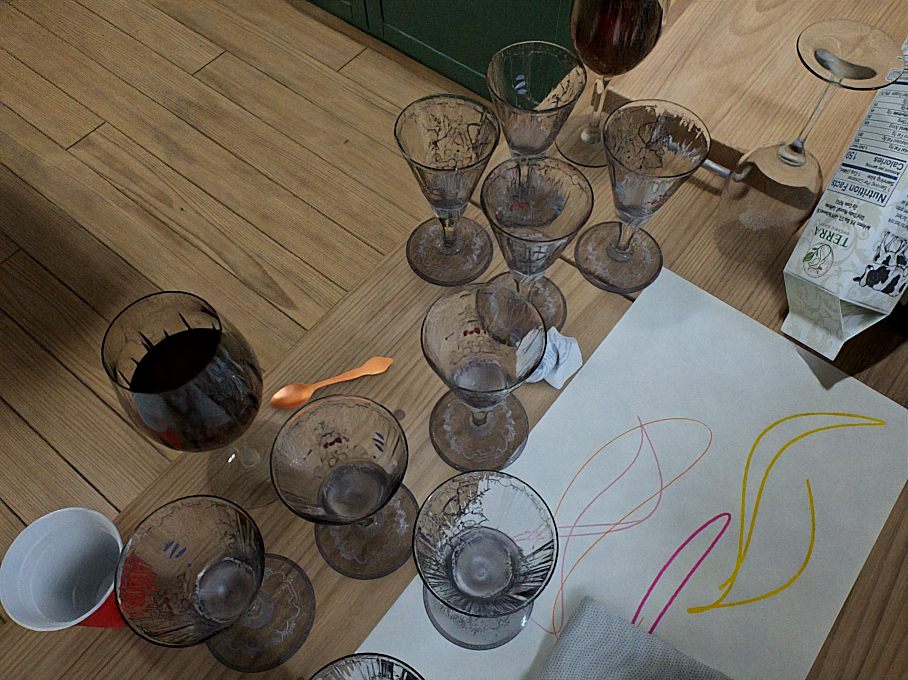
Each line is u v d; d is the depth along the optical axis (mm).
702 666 520
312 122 2088
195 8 2340
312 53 2232
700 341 675
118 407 1653
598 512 597
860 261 581
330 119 2094
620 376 658
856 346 672
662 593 565
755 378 656
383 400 648
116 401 1660
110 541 532
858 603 561
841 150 782
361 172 1994
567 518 595
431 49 2014
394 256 725
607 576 572
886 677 535
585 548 583
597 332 681
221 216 1922
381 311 694
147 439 1618
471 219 747
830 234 603
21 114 2111
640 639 532
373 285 708
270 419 640
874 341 674
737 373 658
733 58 855
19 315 1775
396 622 556
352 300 700
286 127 2079
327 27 2291
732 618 556
